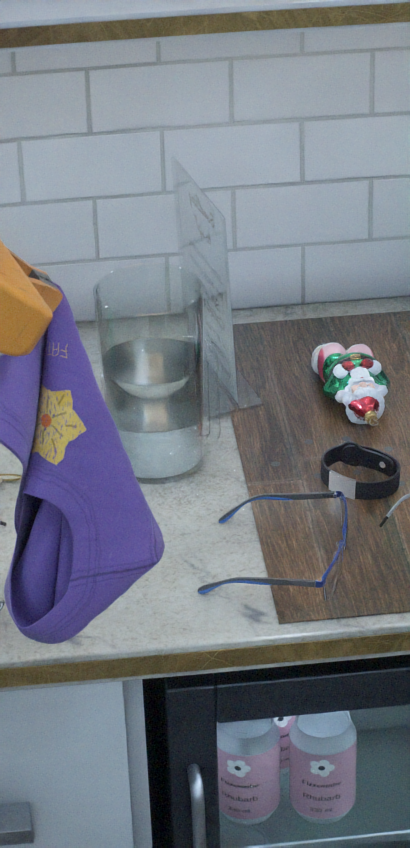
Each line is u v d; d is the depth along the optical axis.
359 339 2.215
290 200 2.217
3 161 2.152
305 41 2.122
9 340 1.293
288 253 2.251
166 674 1.787
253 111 2.157
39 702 1.792
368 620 1.797
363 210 2.234
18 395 1.402
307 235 2.242
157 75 2.122
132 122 2.147
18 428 1.403
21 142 2.143
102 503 1.464
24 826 1.822
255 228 2.230
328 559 1.872
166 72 2.122
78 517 1.460
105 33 1.860
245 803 2.022
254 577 1.805
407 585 1.836
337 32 2.121
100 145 2.156
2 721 1.798
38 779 1.838
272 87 2.145
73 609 1.487
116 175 2.177
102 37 1.862
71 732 1.814
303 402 2.106
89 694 1.794
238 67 2.129
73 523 1.460
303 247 2.250
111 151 2.161
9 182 2.166
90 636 1.786
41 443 1.439
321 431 2.058
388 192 2.227
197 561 1.878
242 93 2.145
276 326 2.243
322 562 1.869
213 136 2.167
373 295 2.292
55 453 1.438
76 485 1.450
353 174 2.210
